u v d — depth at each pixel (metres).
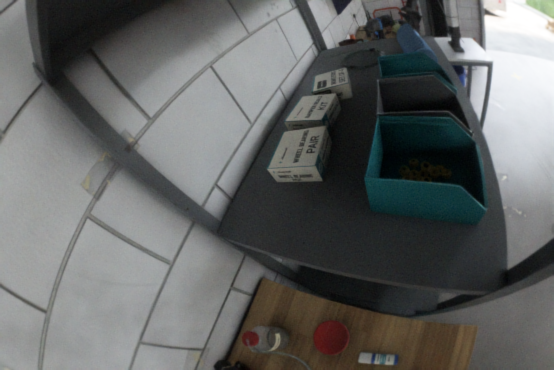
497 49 1.694
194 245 0.410
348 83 0.489
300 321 0.462
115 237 0.266
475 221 0.204
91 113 0.210
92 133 0.198
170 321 0.344
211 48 0.399
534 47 1.203
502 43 1.696
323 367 0.362
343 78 0.508
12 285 0.085
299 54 0.731
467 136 0.235
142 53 0.270
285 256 0.336
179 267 0.376
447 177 0.257
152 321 0.308
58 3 0.059
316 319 0.449
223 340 0.470
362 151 0.394
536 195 0.754
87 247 0.220
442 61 0.446
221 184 0.469
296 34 0.705
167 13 0.285
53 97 0.153
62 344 0.134
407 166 0.321
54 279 0.159
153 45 0.284
